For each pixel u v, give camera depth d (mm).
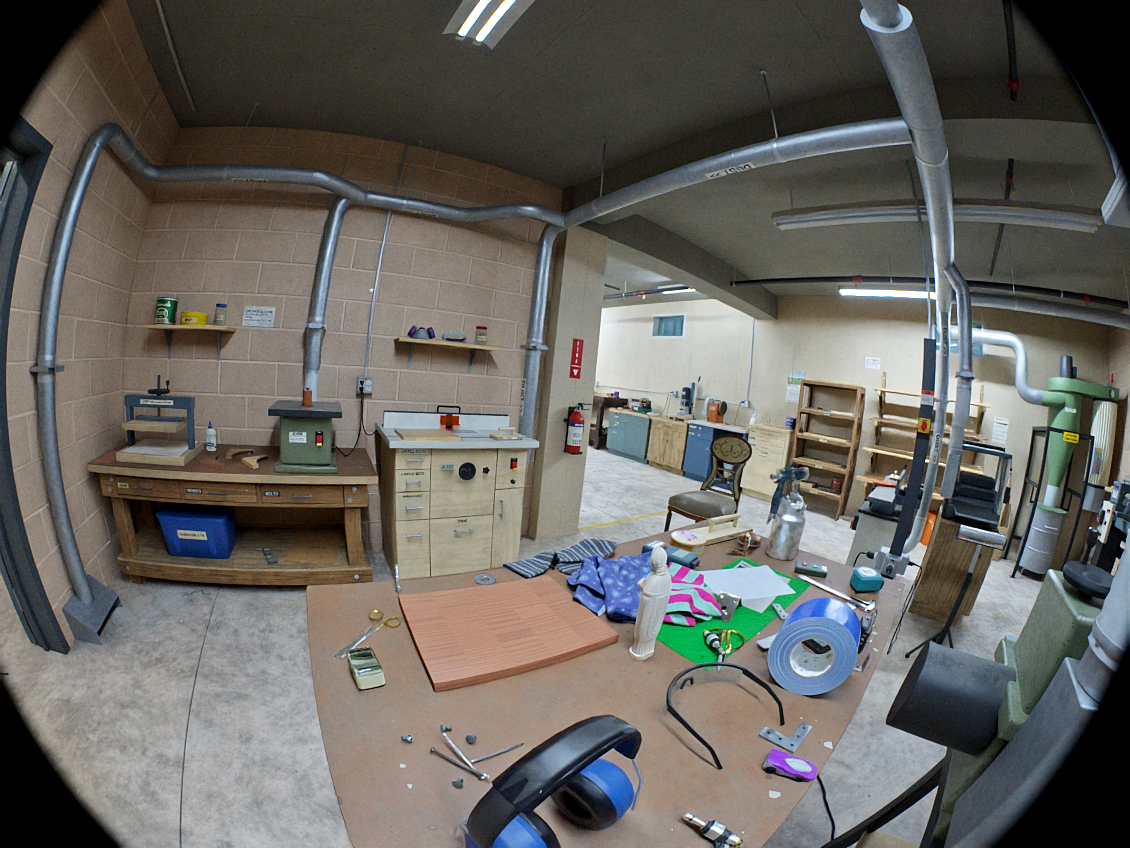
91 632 468
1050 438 1302
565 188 2753
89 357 819
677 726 357
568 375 2895
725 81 1199
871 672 373
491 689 418
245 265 1639
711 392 5795
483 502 2117
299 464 1573
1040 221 550
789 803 191
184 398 1283
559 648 506
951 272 1219
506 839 142
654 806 231
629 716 382
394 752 273
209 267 1493
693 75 1220
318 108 1439
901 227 1836
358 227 2011
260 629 1211
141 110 574
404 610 542
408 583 658
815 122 1115
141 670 565
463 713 364
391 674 405
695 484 5158
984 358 2245
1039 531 1251
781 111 1249
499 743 322
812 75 929
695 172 1411
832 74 861
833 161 1265
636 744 228
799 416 4156
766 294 4546
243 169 1255
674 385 6439
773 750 268
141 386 1306
